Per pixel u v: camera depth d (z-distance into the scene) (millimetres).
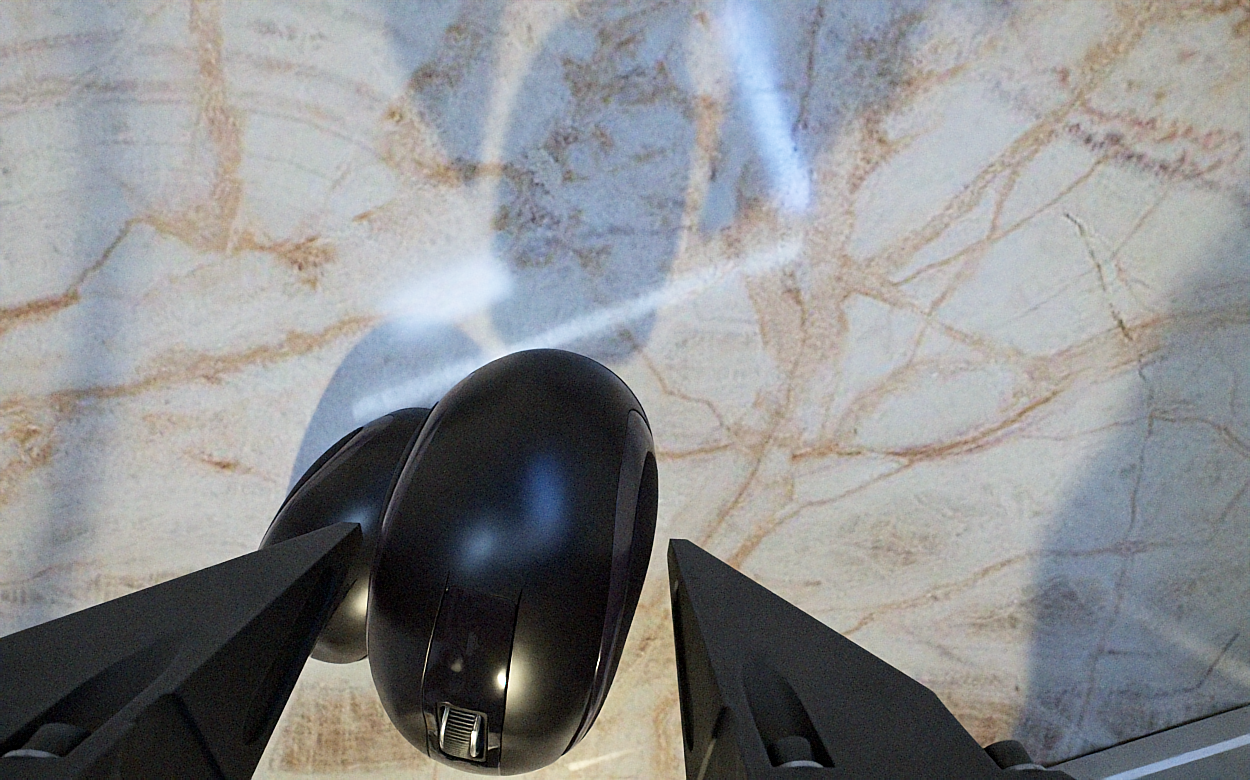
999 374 173
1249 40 160
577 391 102
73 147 166
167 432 177
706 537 180
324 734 190
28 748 53
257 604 80
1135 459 176
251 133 165
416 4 160
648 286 170
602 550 92
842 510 179
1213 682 185
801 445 176
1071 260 168
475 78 163
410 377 174
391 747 191
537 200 167
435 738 102
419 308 171
